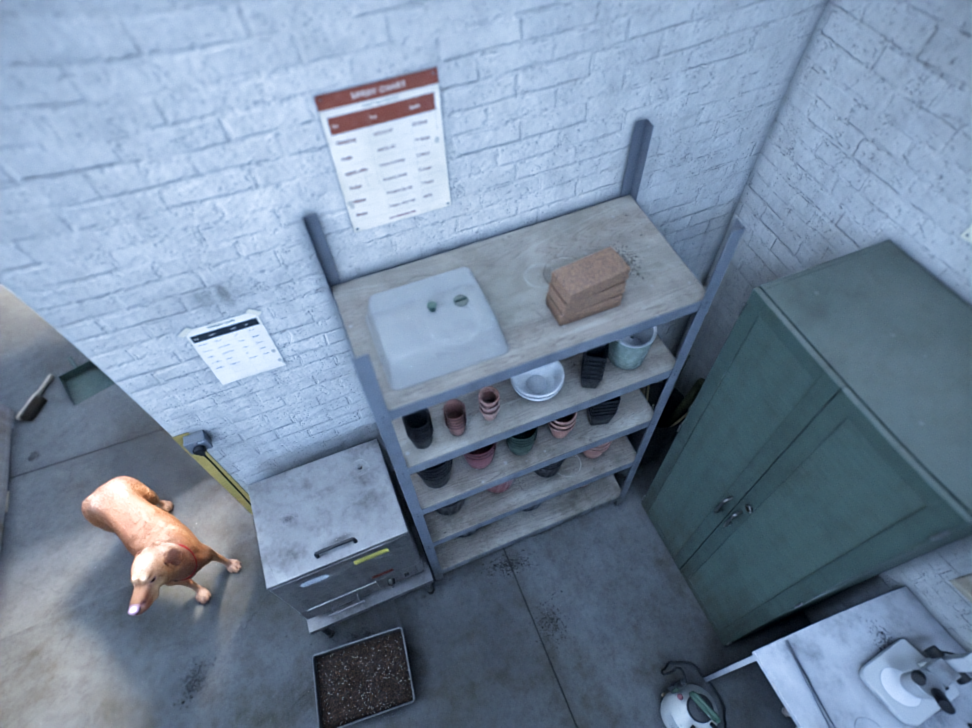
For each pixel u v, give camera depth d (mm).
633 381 2103
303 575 2200
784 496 1946
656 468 3357
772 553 2127
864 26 1722
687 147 2022
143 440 3517
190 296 1719
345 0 1281
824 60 1848
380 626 2939
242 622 2966
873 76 1731
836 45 1803
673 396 3102
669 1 1577
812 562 1928
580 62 1609
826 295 1707
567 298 1663
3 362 3831
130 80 1256
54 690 2865
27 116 1255
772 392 1817
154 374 1904
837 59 1811
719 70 1819
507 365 1696
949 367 1571
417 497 2283
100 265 1545
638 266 1890
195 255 1620
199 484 3361
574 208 2039
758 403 1901
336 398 2372
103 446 3502
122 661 2901
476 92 1558
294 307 1902
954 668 1985
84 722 2793
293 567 2204
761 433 1942
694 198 2252
